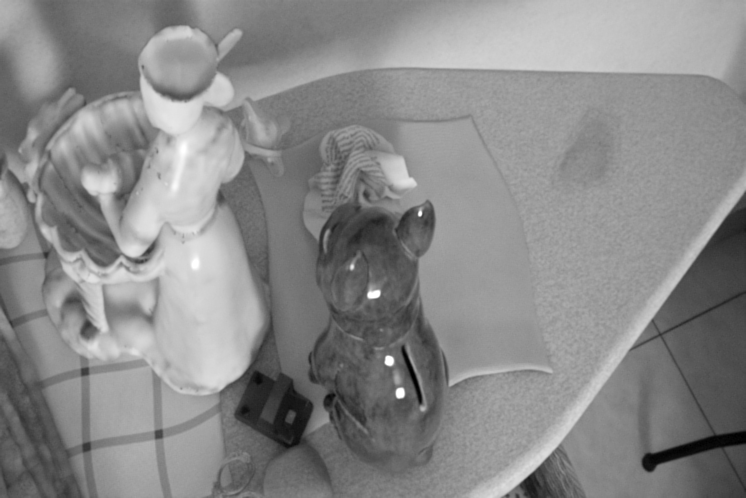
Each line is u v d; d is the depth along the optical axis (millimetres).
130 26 782
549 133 780
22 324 658
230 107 908
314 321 674
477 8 977
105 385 639
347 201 711
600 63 1165
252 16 838
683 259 727
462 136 771
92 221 613
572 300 699
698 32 1223
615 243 728
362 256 483
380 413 561
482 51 1034
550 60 1109
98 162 632
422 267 704
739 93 1407
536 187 751
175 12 794
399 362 550
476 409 649
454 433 639
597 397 1626
